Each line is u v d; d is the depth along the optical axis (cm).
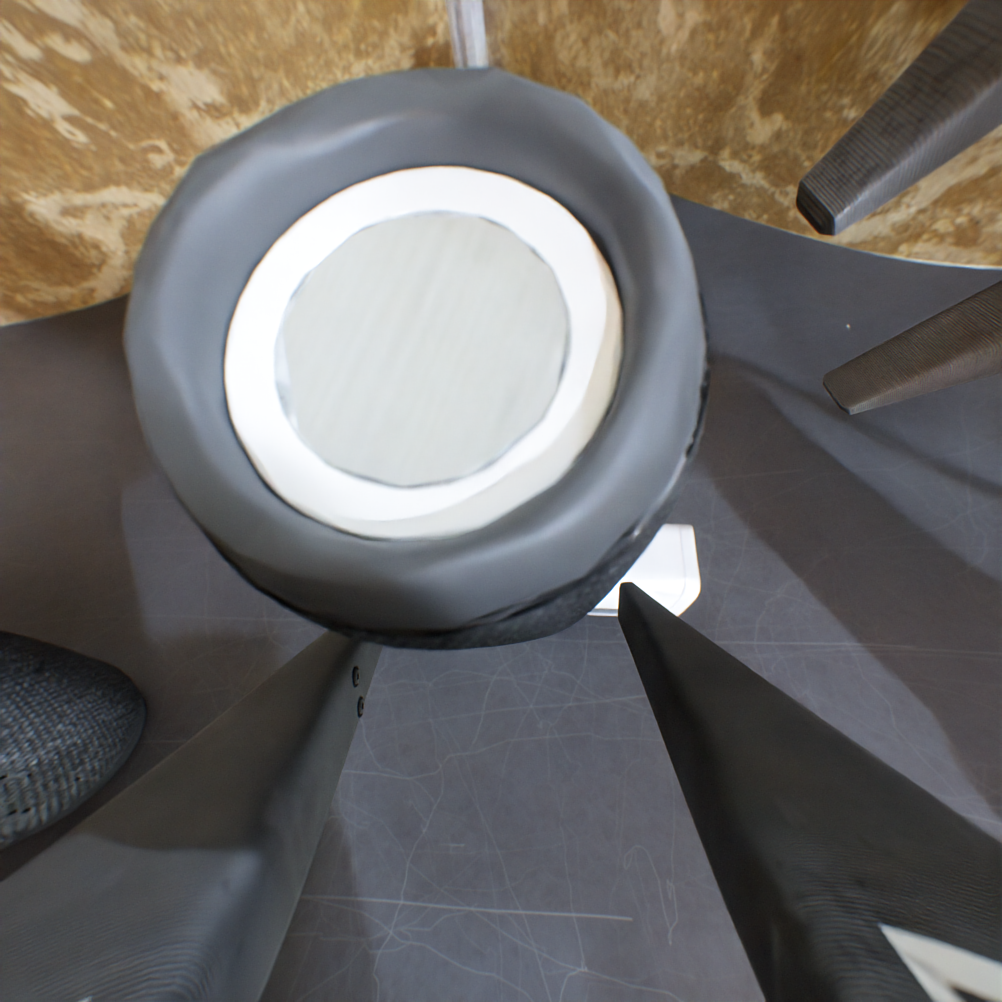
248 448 6.6
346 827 26.3
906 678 27.8
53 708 25.2
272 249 7.2
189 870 6.8
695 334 5.9
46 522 40.0
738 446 37.6
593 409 6.3
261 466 6.5
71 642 34.0
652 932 23.0
